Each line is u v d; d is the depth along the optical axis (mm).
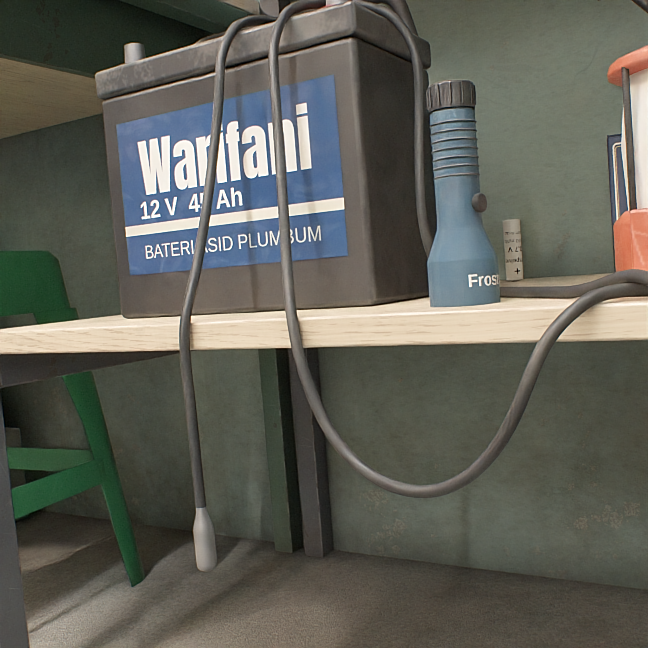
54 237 1310
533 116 888
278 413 1072
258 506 1146
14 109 1047
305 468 1058
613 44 837
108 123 622
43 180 1310
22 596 644
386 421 1024
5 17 784
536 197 896
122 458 1280
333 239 527
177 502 1227
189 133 581
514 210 910
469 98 439
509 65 896
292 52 531
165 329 510
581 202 871
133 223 618
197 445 499
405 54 570
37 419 1379
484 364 948
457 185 439
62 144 1279
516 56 891
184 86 579
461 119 436
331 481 1077
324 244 531
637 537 876
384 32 539
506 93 901
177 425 1211
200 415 1185
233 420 1153
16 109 1048
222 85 533
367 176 515
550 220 890
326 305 537
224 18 989
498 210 920
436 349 978
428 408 991
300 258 542
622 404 870
